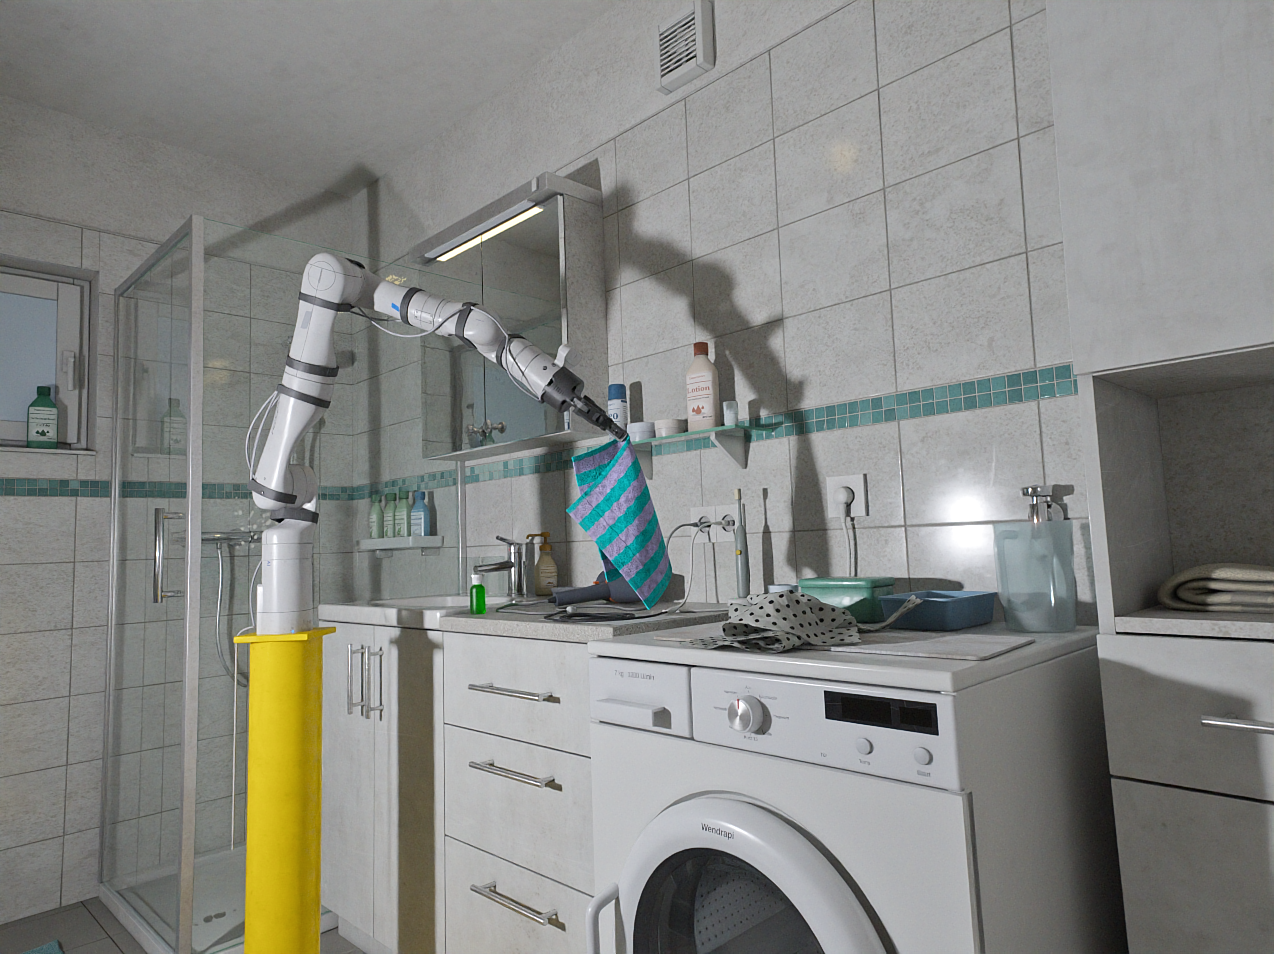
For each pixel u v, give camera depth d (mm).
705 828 1035
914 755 885
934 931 871
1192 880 931
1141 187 992
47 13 2186
